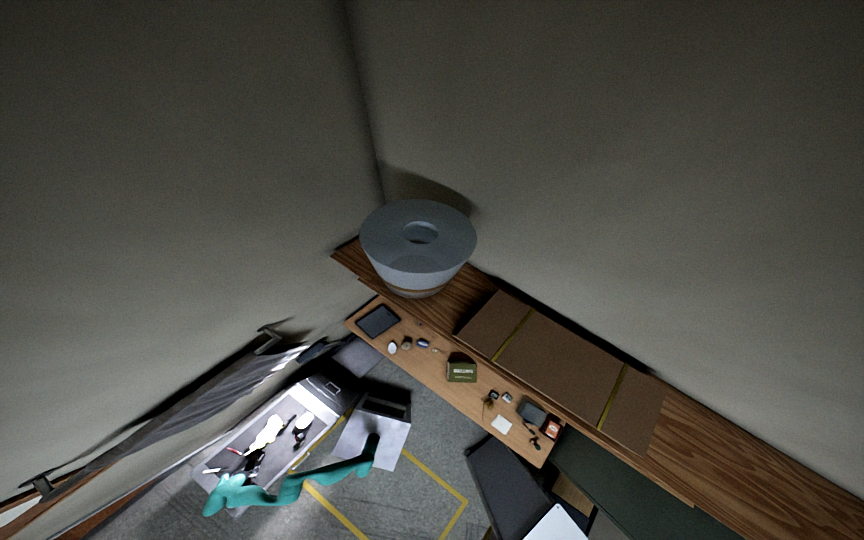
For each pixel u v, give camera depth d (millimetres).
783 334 264
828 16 109
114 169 215
